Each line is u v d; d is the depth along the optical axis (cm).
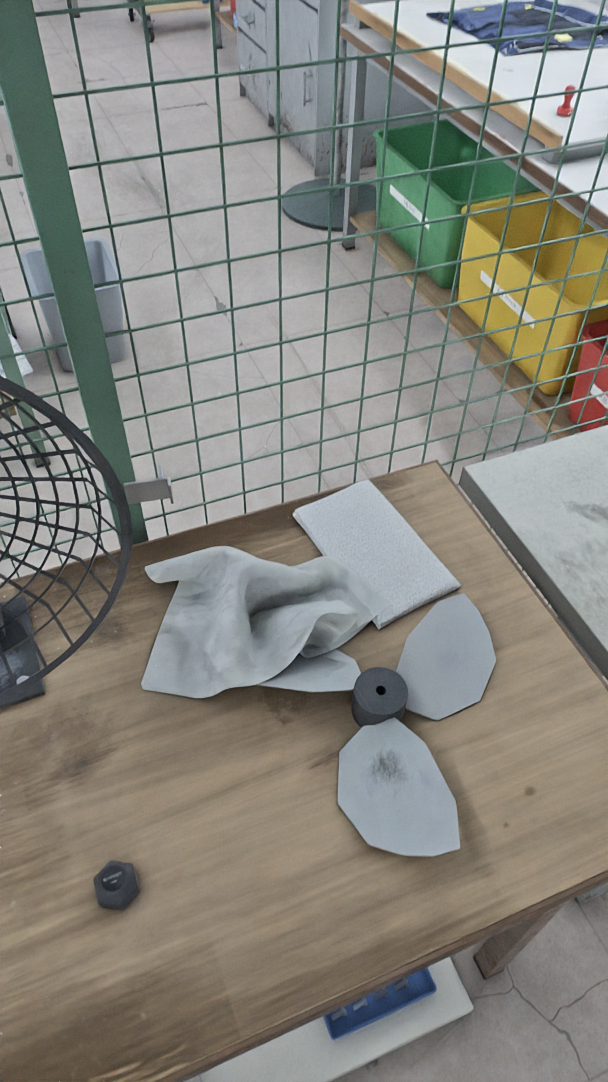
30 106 63.3
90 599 96.6
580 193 93.6
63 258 73.4
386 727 82.0
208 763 82.3
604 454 119.9
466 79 203.9
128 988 68.2
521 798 80.0
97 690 88.0
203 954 70.0
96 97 419.8
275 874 74.7
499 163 273.7
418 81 220.7
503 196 240.8
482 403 246.4
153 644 92.3
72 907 72.6
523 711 86.7
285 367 258.2
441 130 282.8
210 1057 64.9
